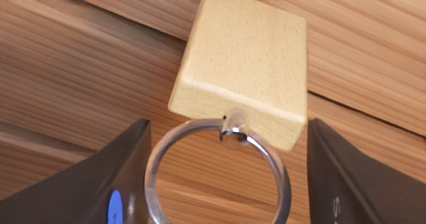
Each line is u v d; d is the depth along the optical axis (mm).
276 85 158
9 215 99
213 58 158
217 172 379
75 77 315
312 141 145
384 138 357
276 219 140
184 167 375
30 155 366
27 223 96
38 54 303
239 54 163
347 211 113
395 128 365
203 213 415
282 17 186
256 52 167
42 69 311
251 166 374
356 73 313
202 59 156
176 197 400
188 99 151
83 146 375
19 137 358
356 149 129
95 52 302
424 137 374
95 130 348
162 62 307
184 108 152
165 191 395
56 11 286
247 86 153
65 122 343
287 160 369
